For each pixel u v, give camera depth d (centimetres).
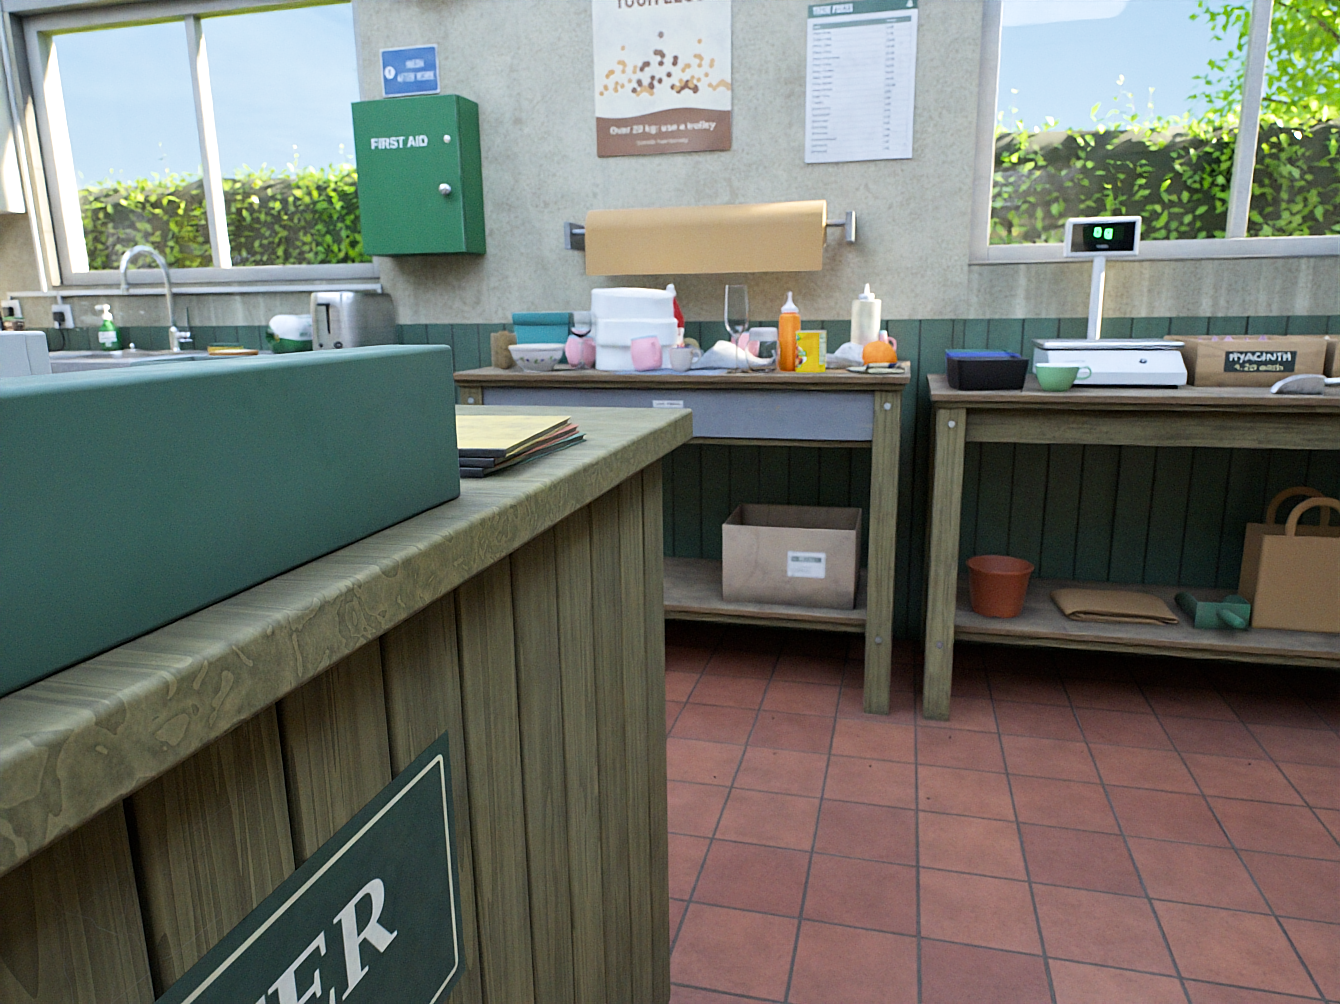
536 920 82.3
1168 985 140.4
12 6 316.8
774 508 268.8
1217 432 201.0
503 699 73.3
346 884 52.9
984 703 239.1
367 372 53.3
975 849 175.8
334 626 44.6
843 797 194.9
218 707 37.1
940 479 216.4
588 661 93.3
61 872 34.6
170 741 34.7
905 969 144.6
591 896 97.5
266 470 45.2
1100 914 156.8
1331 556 216.5
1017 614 235.0
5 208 325.1
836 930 153.8
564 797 88.1
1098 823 183.9
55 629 34.2
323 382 49.3
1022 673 257.8
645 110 269.5
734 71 261.4
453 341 302.2
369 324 270.7
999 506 268.9
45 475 33.5
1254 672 256.2
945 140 251.3
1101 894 162.0
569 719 88.5
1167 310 246.5
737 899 162.1
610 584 99.4
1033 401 205.7
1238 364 213.8
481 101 282.1
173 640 37.9
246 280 316.8
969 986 140.8
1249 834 179.4
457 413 116.5
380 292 303.3
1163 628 224.9
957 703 239.3
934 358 264.5
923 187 255.3
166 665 35.2
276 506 46.0
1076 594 242.0
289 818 48.7
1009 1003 137.3
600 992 102.0
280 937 47.3
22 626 32.9
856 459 276.6
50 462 33.7
